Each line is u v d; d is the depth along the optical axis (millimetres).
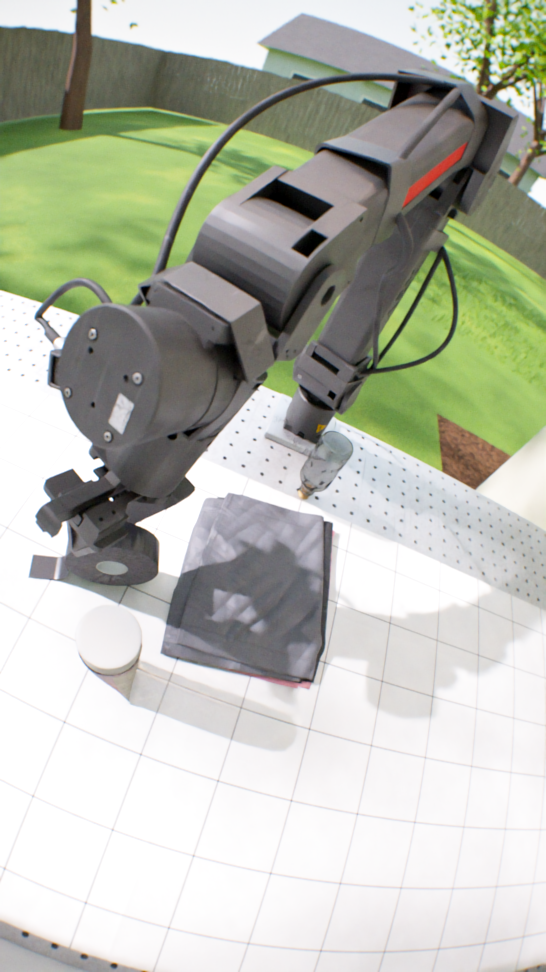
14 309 548
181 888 244
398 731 374
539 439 1302
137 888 234
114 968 187
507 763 381
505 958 237
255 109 169
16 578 345
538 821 344
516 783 368
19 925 185
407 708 391
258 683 365
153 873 246
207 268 183
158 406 149
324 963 224
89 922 206
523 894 287
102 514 238
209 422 207
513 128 188
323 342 422
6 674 298
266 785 313
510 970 227
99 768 283
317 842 293
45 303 250
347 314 387
